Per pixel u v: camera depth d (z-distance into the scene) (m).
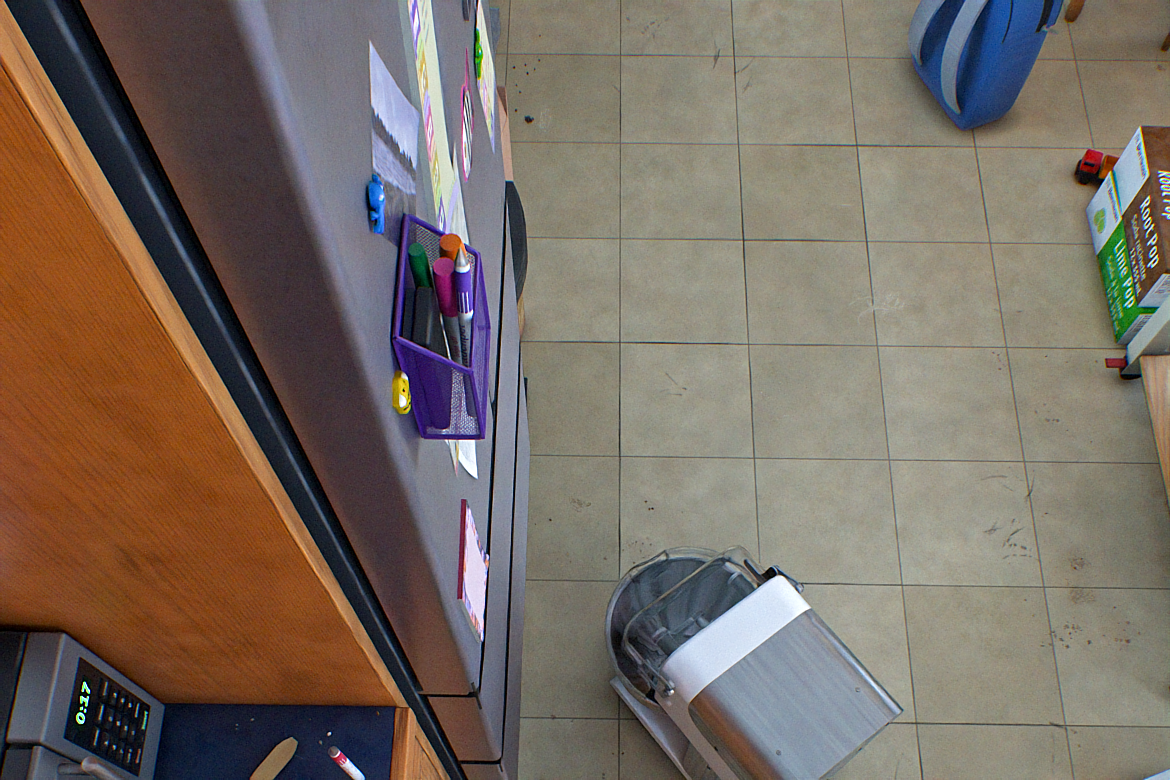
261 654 0.986
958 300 2.451
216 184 0.473
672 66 2.718
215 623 0.907
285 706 1.148
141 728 1.067
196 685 1.086
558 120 2.652
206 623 0.908
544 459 2.300
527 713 2.091
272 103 0.432
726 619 1.658
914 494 2.268
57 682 0.901
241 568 0.792
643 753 2.062
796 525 2.241
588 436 2.320
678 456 2.302
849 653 1.650
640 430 2.326
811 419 2.336
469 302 0.699
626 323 2.429
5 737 0.881
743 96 2.680
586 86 2.693
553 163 2.601
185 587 0.830
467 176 1.041
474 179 1.112
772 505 2.258
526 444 2.086
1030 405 2.348
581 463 2.296
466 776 1.743
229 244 0.511
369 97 0.589
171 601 0.859
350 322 0.571
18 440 0.616
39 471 0.651
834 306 2.445
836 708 1.605
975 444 2.312
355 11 0.552
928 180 2.581
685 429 2.327
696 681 1.627
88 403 0.576
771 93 2.684
